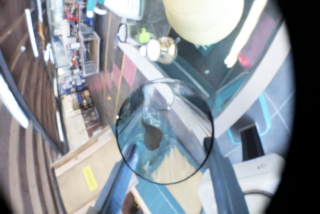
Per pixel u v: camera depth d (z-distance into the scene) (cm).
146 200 80.0
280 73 31.8
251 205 9.6
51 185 179.1
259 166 13.0
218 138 94.8
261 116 40.6
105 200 5.7
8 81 92.7
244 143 44.0
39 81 306.9
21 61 172.6
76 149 95.9
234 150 78.2
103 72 359.4
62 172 77.5
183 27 22.3
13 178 60.5
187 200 77.5
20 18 134.8
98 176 85.2
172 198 78.0
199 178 96.0
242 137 49.4
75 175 80.6
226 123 22.2
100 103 503.9
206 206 25.2
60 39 609.1
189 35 24.2
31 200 82.4
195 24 18.1
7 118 91.0
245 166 17.5
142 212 229.5
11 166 66.9
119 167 8.4
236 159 75.9
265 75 11.7
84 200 69.3
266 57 10.8
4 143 69.3
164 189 84.0
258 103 42.3
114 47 249.7
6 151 69.1
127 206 369.9
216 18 14.9
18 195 53.2
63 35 571.0
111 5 29.2
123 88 258.3
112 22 230.9
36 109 239.6
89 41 382.9
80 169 85.2
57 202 160.5
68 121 552.4
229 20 14.9
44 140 237.6
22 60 179.0
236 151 76.1
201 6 13.9
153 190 88.1
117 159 97.9
